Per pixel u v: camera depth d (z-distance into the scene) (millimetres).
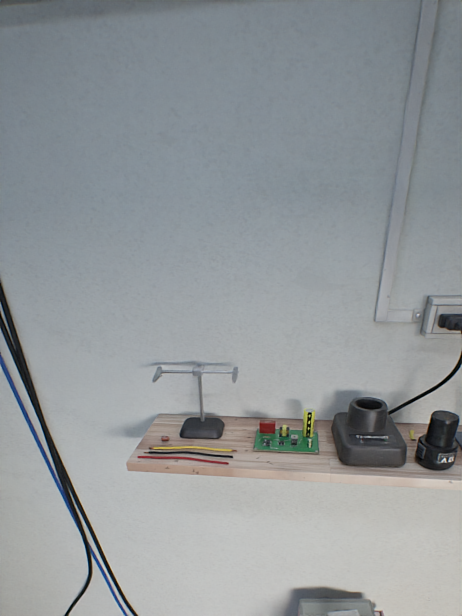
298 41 463
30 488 888
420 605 904
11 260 638
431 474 550
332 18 450
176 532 894
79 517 913
